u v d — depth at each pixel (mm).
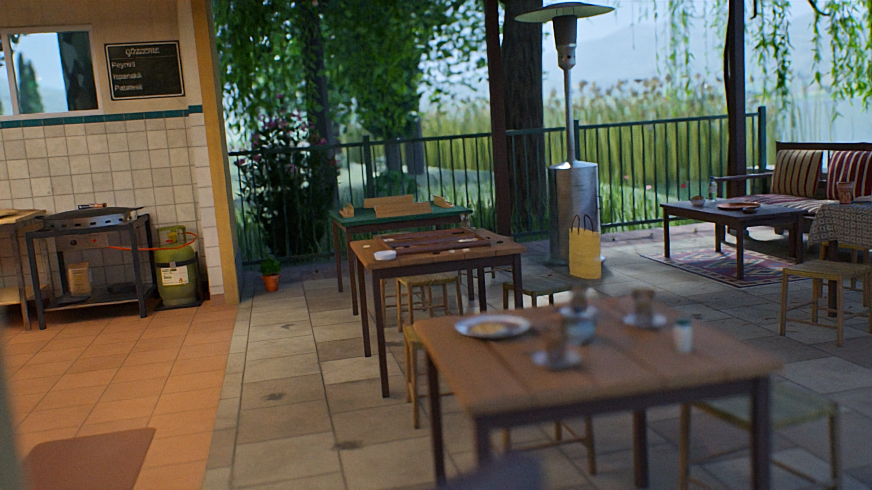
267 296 5966
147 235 6100
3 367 984
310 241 7683
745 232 7149
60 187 5983
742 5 6857
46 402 3804
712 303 4779
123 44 5940
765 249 6403
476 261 3533
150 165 6101
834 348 3755
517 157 8525
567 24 6121
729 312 4543
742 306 4657
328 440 3079
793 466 2577
